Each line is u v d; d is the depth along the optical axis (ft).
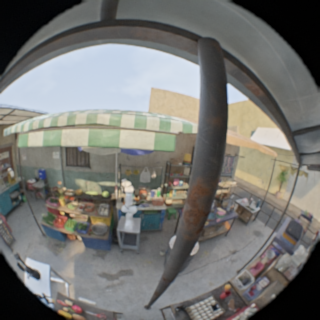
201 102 0.446
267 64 0.295
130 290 3.086
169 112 38.050
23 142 2.377
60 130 2.928
